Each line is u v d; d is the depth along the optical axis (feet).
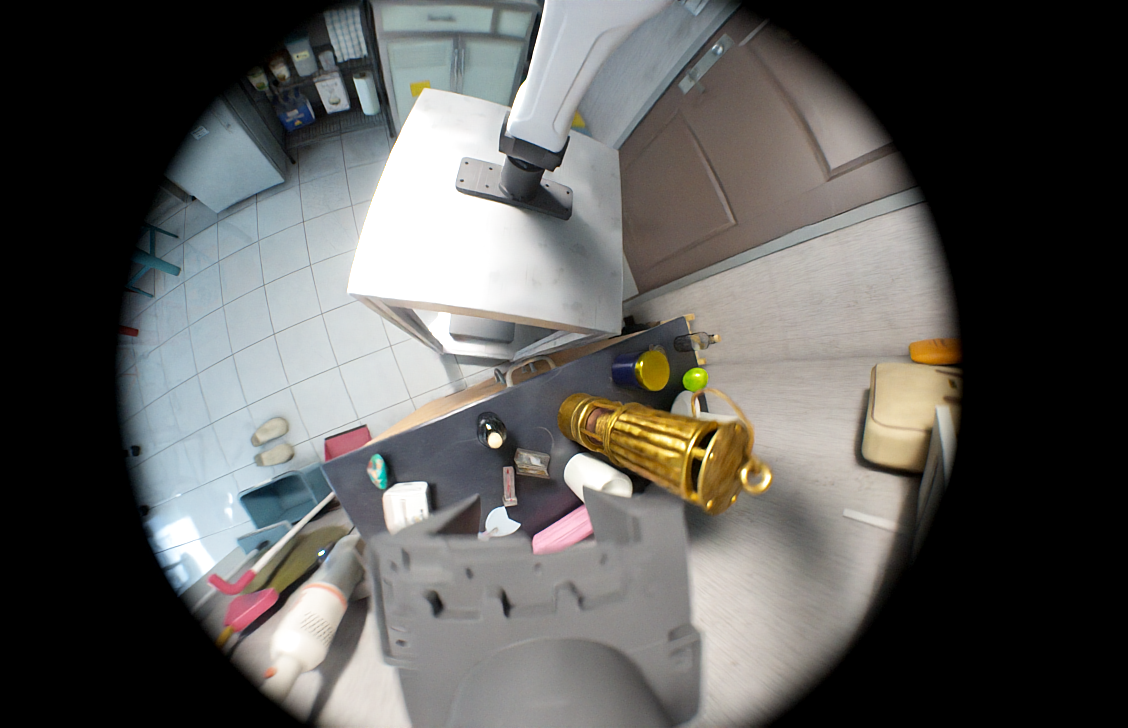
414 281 0.910
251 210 2.491
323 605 0.714
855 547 0.458
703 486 0.439
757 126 1.483
